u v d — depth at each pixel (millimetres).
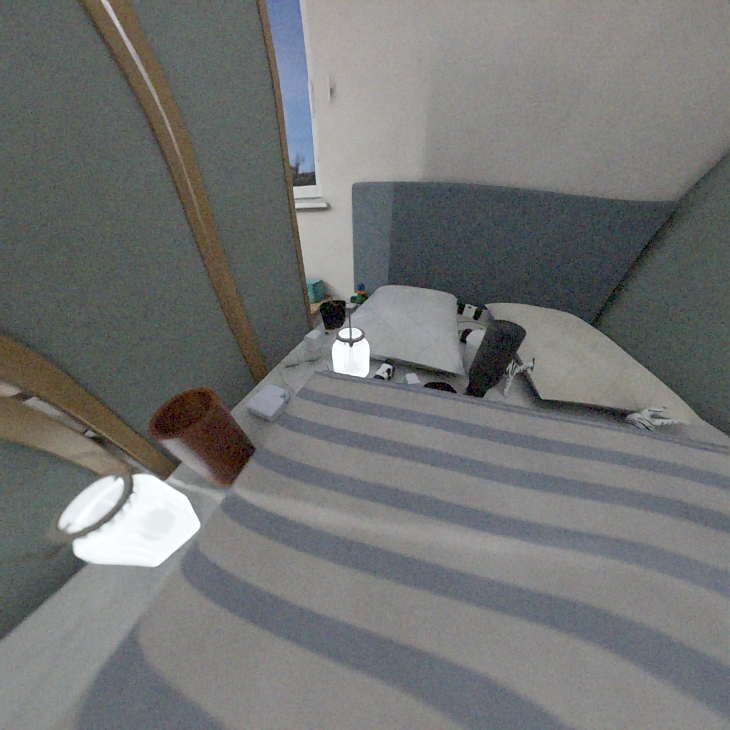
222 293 547
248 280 641
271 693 135
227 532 224
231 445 308
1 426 191
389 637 161
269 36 457
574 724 130
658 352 627
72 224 230
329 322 794
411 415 374
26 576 231
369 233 990
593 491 259
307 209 1056
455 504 256
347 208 1004
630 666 147
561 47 525
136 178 294
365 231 988
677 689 144
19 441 202
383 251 1027
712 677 150
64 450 233
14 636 205
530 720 130
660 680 145
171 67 319
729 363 471
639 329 707
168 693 134
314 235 1139
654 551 202
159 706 131
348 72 662
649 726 133
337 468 294
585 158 635
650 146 581
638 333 709
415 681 140
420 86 642
